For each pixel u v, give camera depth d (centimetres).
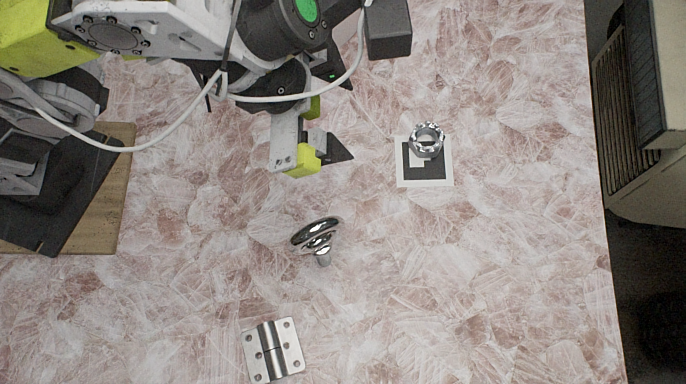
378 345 74.1
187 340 74.9
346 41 88.4
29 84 50.1
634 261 161.2
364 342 74.3
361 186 81.2
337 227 62.5
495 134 83.3
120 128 83.4
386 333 74.6
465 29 89.1
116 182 80.8
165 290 77.1
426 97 85.5
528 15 89.5
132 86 87.1
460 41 88.4
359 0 41.1
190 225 79.9
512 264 77.1
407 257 77.7
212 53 39.6
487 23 89.3
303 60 52.8
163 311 76.2
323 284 76.8
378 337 74.4
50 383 73.8
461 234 78.6
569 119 83.8
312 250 66.0
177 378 73.5
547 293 75.8
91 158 81.1
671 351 130.1
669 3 97.7
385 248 78.2
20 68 44.5
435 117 84.4
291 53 42.3
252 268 77.7
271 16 39.1
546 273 76.7
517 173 81.3
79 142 81.9
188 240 79.2
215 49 39.1
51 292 77.4
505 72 86.5
